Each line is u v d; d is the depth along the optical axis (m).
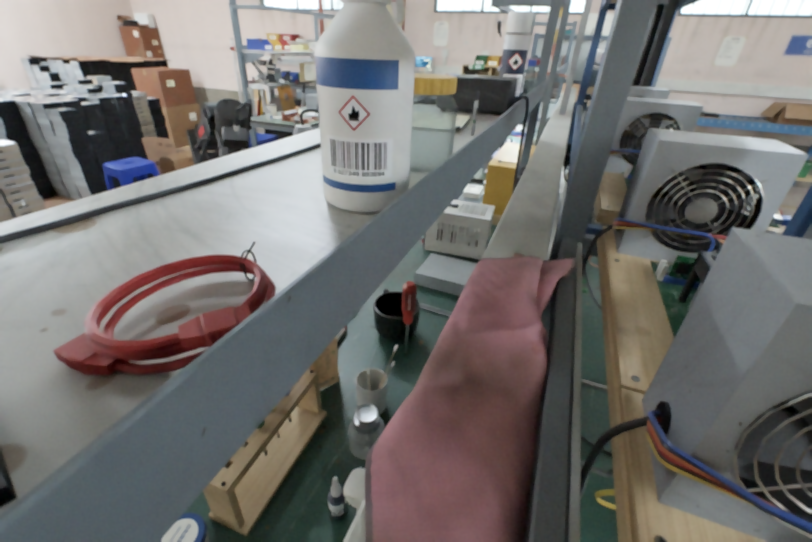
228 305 0.191
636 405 0.301
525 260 0.549
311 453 0.676
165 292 0.198
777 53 4.329
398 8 0.972
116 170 2.996
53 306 0.185
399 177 0.294
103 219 0.272
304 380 0.673
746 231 0.223
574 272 0.533
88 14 6.682
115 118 3.665
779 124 4.154
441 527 0.253
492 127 0.492
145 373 0.148
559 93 3.268
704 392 0.214
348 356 0.887
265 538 0.559
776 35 4.267
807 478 0.205
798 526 0.176
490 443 0.306
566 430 0.312
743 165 0.431
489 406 0.334
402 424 0.322
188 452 0.119
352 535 0.249
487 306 0.458
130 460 0.100
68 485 0.087
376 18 0.244
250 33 6.615
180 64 7.461
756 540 0.220
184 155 4.249
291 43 6.421
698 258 0.382
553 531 0.246
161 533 0.116
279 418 0.604
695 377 0.228
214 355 0.120
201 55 7.188
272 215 0.289
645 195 0.481
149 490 0.108
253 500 0.595
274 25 6.388
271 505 0.599
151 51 7.231
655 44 1.095
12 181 2.067
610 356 0.365
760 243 0.209
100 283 0.203
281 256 0.235
